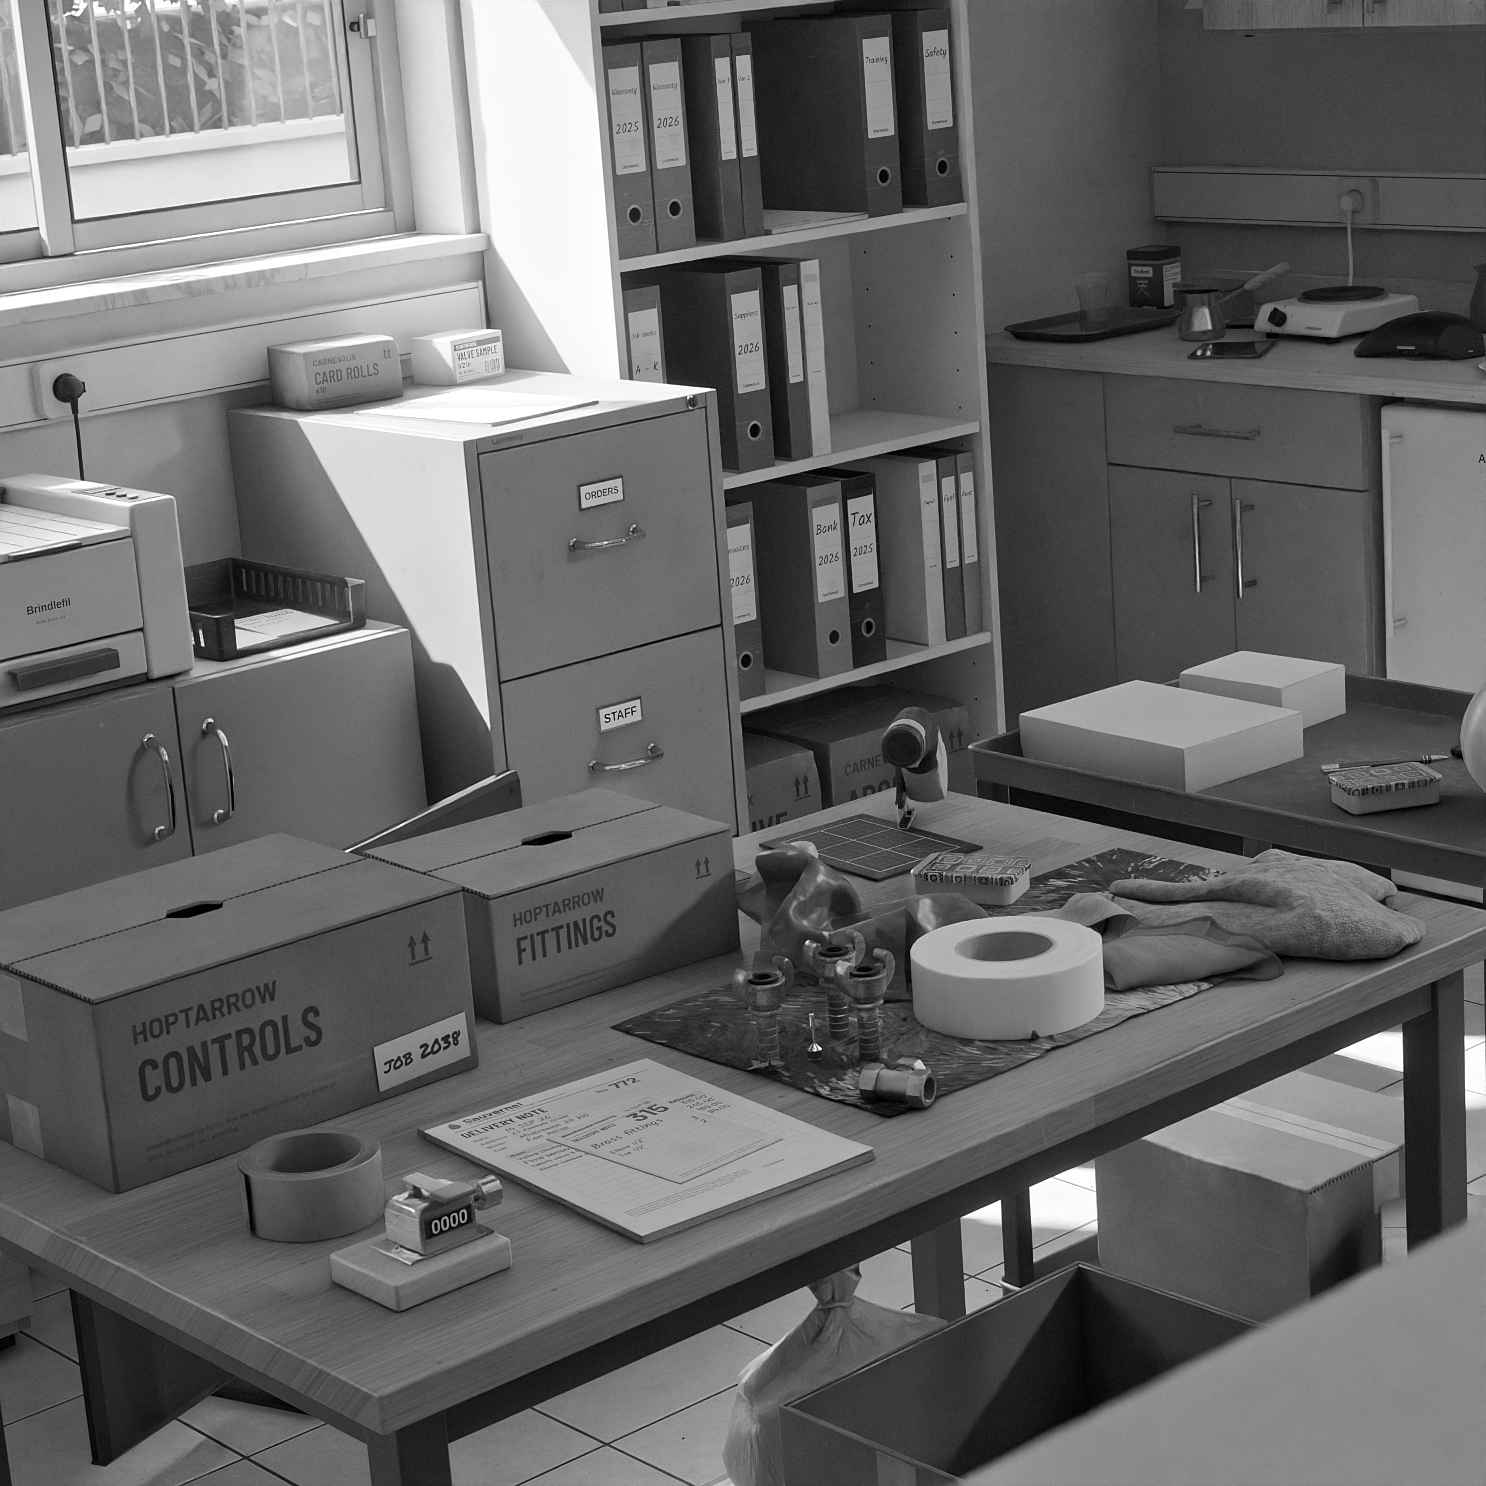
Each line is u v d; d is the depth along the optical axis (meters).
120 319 4.786
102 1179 2.446
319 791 4.541
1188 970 2.709
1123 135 6.136
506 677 4.577
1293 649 5.466
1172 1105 2.614
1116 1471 0.233
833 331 5.678
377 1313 2.197
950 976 2.613
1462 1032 2.854
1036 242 6.024
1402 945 2.726
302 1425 3.881
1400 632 5.310
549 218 5.033
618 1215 2.311
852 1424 2.969
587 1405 3.878
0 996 2.506
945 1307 3.431
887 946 2.735
